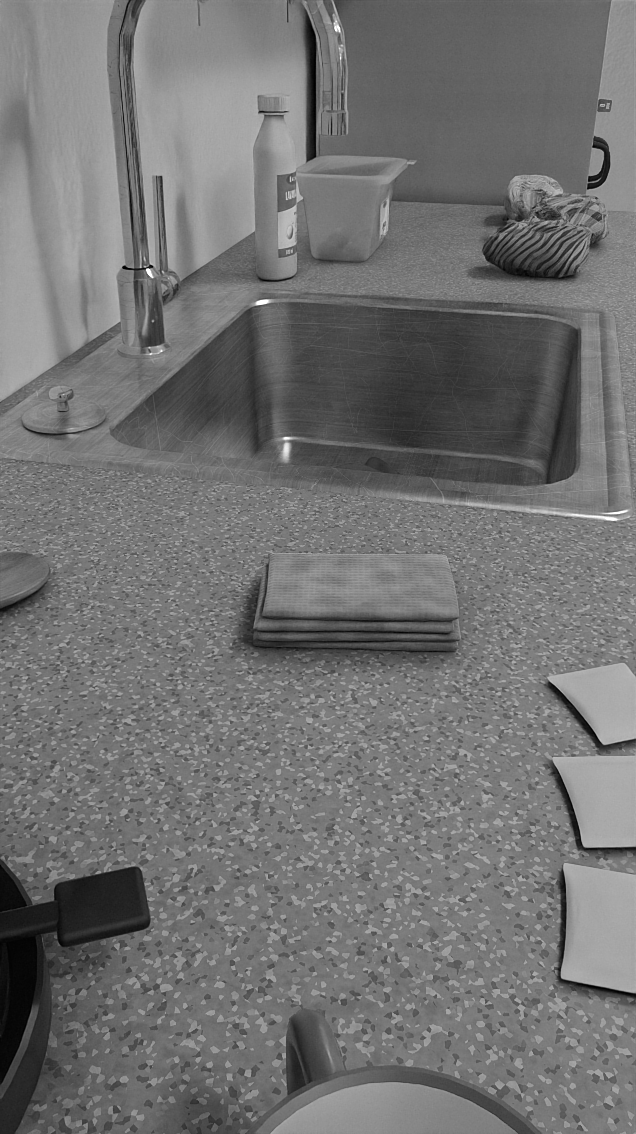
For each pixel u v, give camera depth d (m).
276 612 0.512
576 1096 0.308
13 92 0.819
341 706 0.480
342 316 1.142
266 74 1.482
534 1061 0.318
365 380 1.168
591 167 2.334
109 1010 0.334
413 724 0.468
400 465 1.153
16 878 0.356
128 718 0.472
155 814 0.415
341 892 0.379
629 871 0.389
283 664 0.511
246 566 0.601
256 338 1.146
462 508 0.672
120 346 0.959
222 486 0.701
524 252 1.224
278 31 1.516
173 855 0.395
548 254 1.220
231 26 1.310
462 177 1.716
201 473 0.713
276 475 0.708
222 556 0.611
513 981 0.345
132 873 0.334
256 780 0.434
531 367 1.116
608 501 0.676
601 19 1.554
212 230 1.331
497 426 1.155
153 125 1.102
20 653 0.519
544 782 0.434
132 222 0.898
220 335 1.035
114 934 0.316
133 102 0.854
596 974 0.343
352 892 0.379
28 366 0.895
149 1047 0.322
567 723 0.470
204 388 0.998
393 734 0.462
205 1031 0.327
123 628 0.540
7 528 0.643
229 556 0.611
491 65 1.621
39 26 0.846
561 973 0.344
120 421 0.812
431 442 1.182
